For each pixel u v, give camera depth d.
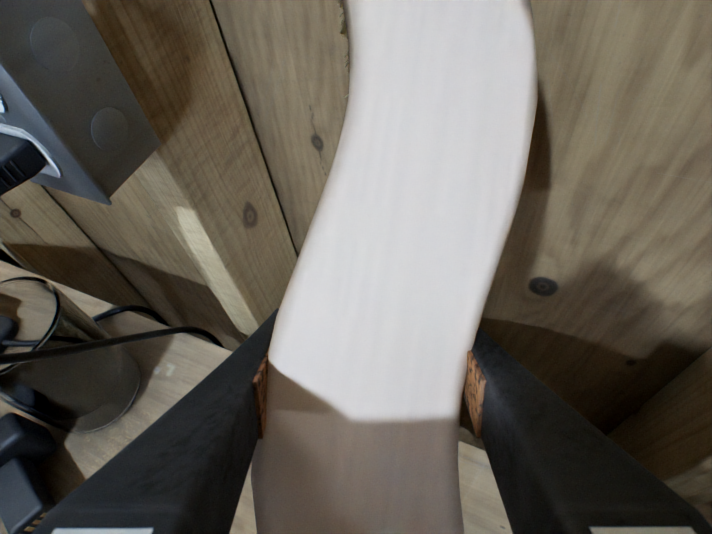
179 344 0.434
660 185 0.262
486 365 0.114
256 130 0.365
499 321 0.441
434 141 0.128
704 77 0.211
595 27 0.213
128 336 0.355
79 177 0.229
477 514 0.331
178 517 0.069
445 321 0.124
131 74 0.248
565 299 0.375
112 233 0.672
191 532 0.071
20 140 0.212
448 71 0.130
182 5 0.266
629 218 0.288
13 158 0.209
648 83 0.222
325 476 0.118
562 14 0.214
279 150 0.373
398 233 0.125
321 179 0.380
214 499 0.081
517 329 0.439
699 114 0.224
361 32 0.130
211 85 0.305
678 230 0.280
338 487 0.118
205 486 0.078
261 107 0.342
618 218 0.291
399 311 0.123
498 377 0.108
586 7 0.208
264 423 0.116
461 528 0.120
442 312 0.124
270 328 0.139
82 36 0.210
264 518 0.117
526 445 0.084
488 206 0.127
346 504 0.118
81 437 0.391
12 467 0.346
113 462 0.081
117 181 0.249
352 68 0.131
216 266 0.381
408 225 0.125
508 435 0.091
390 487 0.119
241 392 0.103
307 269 0.123
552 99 0.248
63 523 0.068
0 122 0.216
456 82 0.130
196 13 0.277
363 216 0.125
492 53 0.132
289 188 0.408
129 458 0.081
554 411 0.094
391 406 0.121
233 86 0.326
